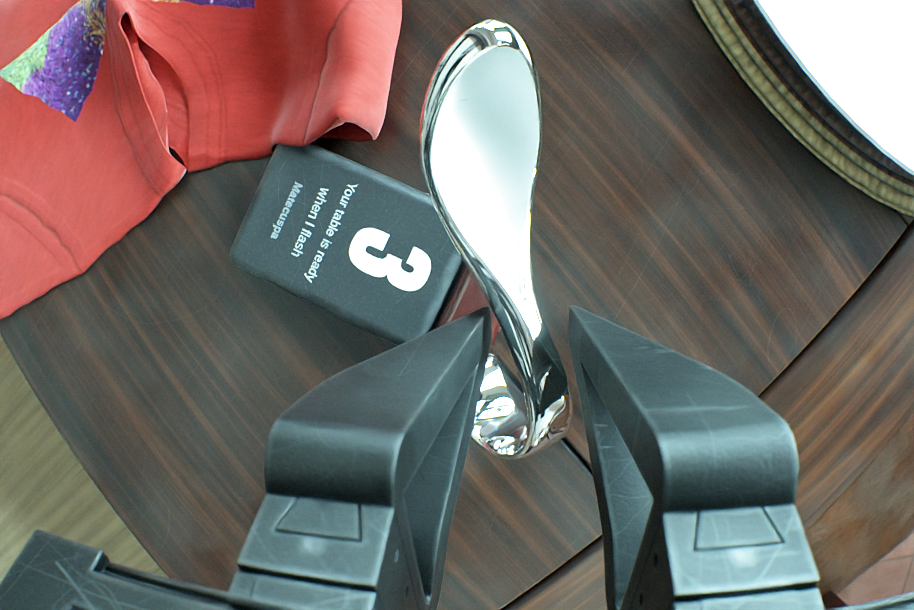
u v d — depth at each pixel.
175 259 0.215
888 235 0.198
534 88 0.124
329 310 0.197
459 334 0.119
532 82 0.123
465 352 0.113
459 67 0.110
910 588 0.877
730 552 0.058
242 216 0.214
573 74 0.208
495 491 0.205
